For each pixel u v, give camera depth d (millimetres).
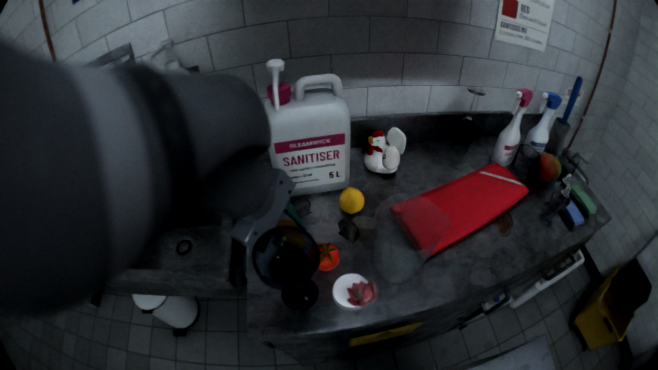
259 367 1010
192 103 150
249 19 494
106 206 74
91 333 944
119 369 831
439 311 509
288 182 427
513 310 1110
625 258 785
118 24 399
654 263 507
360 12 522
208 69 557
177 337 1079
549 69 662
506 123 793
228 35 510
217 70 565
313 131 512
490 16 535
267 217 389
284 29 528
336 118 504
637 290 525
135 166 95
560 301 1056
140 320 1112
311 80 492
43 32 288
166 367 929
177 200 136
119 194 83
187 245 731
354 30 553
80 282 61
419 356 1024
